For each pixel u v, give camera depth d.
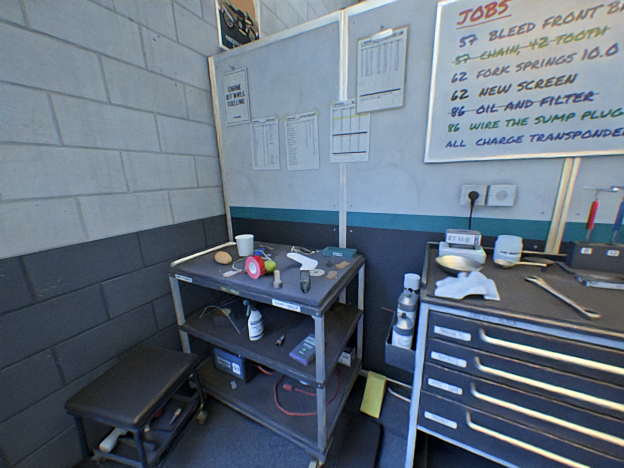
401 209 1.178
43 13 0.883
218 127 1.594
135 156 1.192
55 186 0.951
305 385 1.243
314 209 1.401
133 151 1.185
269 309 1.357
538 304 0.617
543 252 0.921
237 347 1.068
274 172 1.470
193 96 1.439
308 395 1.186
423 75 1.012
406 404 1.325
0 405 0.874
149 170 1.255
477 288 0.642
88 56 1.004
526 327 0.587
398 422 1.231
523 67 0.858
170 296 1.420
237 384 1.261
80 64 0.984
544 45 0.822
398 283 1.271
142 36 1.173
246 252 1.293
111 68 1.076
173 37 1.305
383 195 1.202
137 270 1.249
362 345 1.465
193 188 1.496
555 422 0.565
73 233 1.011
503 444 0.672
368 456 1.061
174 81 1.330
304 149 1.338
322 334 0.831
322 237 1.420
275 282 0.918
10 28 0.820
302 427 1.037
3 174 0.835
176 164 1.382
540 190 0.926
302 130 1.317
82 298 1.057
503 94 0.899
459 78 0.947
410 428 0.802
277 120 1.373
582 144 0.835
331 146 1.263
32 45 0.867
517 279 0.760
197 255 1.387
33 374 0.943
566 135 0.848
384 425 1.218
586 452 0.585
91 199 1.054
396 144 1.121
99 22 1.026
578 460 0.596
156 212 1.306
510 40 0.857
